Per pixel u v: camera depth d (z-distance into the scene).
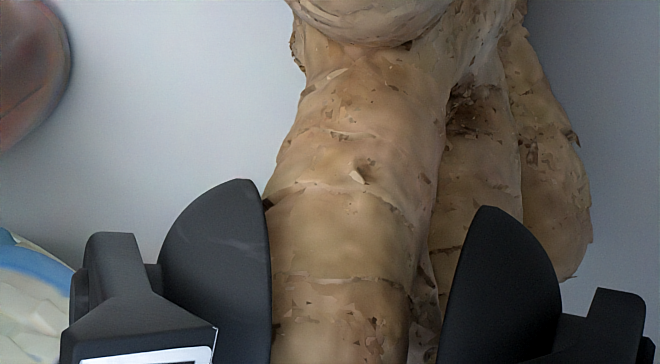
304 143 0.229
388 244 0.216
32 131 0.378
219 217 0.210
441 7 0.221
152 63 0.355
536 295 0.201
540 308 0.201
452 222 0.246
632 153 0.312
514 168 0.258
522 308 0.198
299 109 0.238
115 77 0.361
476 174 0.251
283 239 0.217
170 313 0.189
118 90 0.362
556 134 0.277
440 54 0.239
